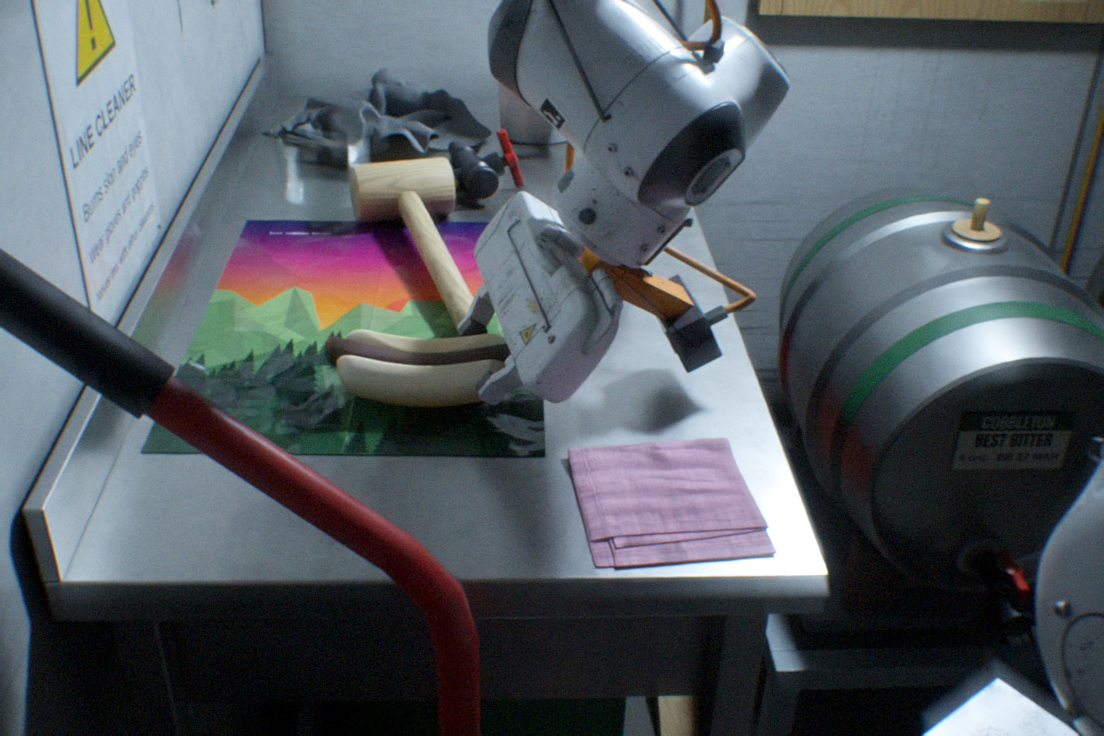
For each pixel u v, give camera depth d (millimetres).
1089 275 1820
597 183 845
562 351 830
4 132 718
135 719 856
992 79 1650
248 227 1225
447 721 684
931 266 1401
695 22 1592
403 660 885
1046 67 1644
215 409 595
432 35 1586
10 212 728
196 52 1206
